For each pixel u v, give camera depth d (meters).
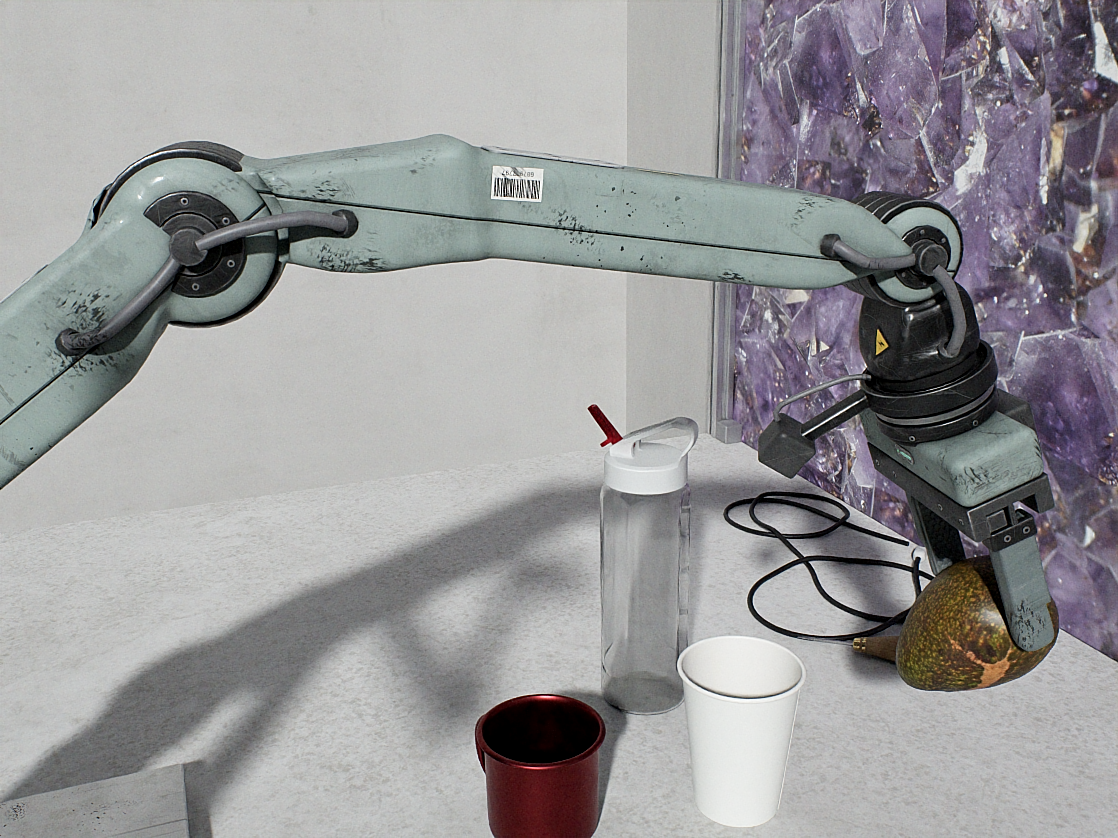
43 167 1.572
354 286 1.785
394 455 1.892
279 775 0.847
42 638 1.063
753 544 1.241
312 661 1.011
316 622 1.083
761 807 0.775
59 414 0.458
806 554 1.213
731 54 1.440
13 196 1.568
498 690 0.957
